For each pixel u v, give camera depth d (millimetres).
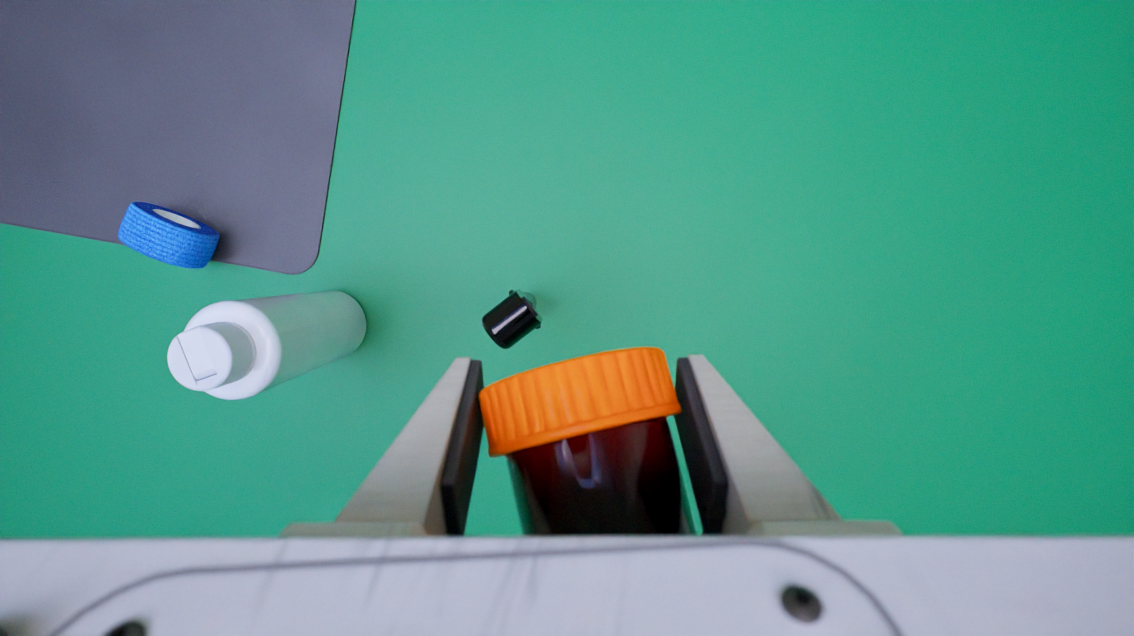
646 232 439
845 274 440
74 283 445
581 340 445
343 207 440
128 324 447
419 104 434
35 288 446
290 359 316
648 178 436
